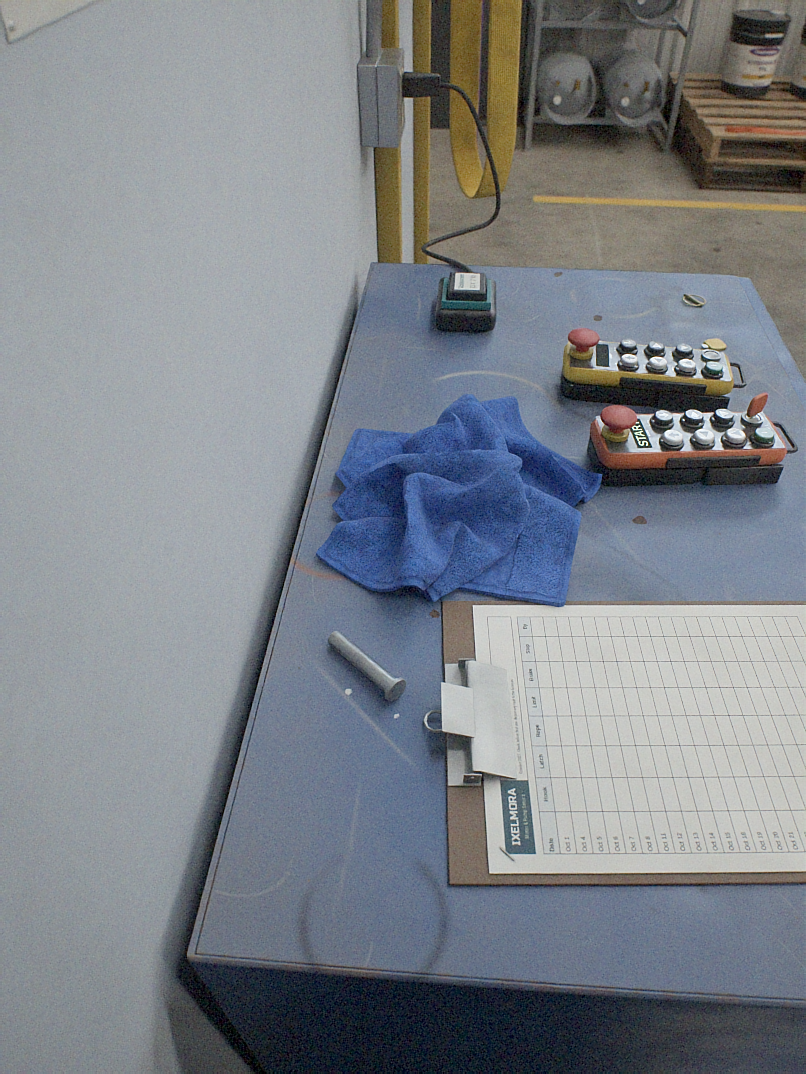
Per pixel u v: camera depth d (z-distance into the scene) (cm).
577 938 44.0
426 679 57.2
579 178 389.7
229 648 56.1
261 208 58.4
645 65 401.3
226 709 56.0
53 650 31.2
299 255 72.2
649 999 41.8
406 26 160.9
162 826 44.2
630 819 48.8
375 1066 59.4
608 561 65.9
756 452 70.6
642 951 43.4
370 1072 61.2
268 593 67.0
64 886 32.8
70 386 31.5
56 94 29.0
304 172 72.4
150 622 41.2
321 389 86.9
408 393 84.6
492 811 49.2
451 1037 51.0
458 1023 48.3
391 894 45.9
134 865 40.4
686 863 46.7
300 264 72.9
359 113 103.5
